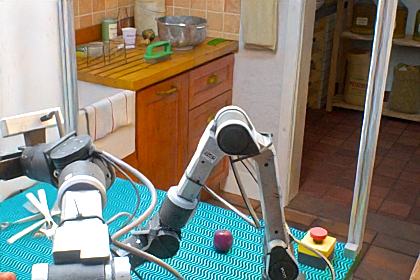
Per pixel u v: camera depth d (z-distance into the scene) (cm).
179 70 255.6
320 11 417.2
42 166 82.1
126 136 230.6
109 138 221.1
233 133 101.0
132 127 232.9
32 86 167.0
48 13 165.1
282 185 314.1
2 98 158.9
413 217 311.1
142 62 255.3
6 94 159.7
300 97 304.5
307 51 299.4
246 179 324.5
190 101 273.4
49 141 176.9
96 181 71.0
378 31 124.9
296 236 150.8
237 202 321.7
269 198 107.9
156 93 246.4
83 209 65.8
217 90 295.2
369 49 470.1
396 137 419.7
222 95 301.3
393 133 427.1
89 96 241.5
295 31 284.0
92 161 76.4
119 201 166.0
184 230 152.2
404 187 344.4
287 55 290.0
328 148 397.3
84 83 240.8
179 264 137.8
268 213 109.0
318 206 319.7
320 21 449.0
